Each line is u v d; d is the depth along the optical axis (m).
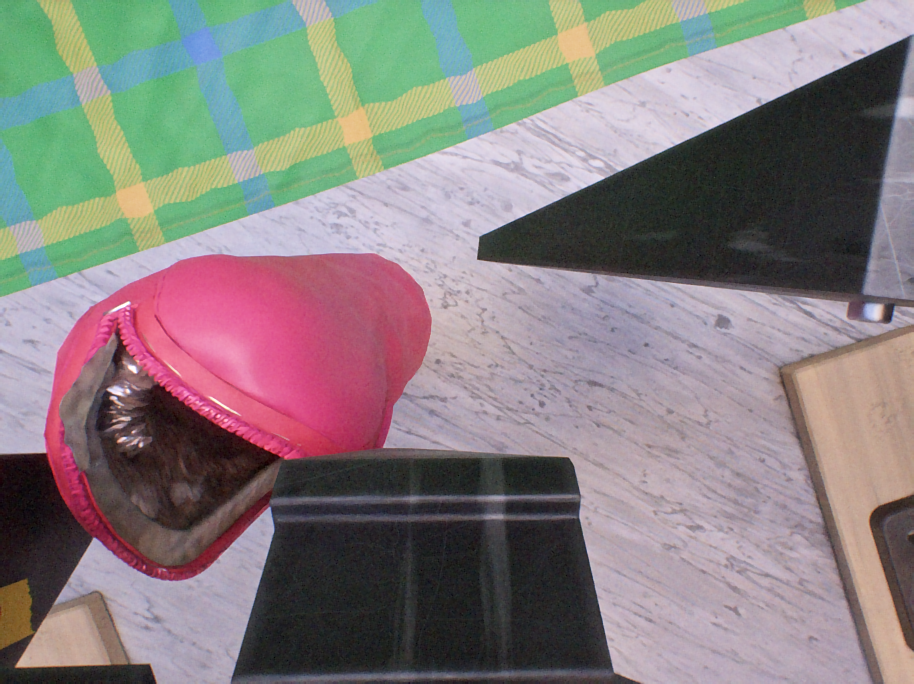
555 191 0.323
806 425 0.320
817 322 0.328
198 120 0.319
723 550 0.341
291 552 0.054
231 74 0.317
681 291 0.327
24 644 0.117
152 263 0.327
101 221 0.324
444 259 0.326
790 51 0.315
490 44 0.315
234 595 0.344
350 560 0.053
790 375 0.319
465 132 0.319
